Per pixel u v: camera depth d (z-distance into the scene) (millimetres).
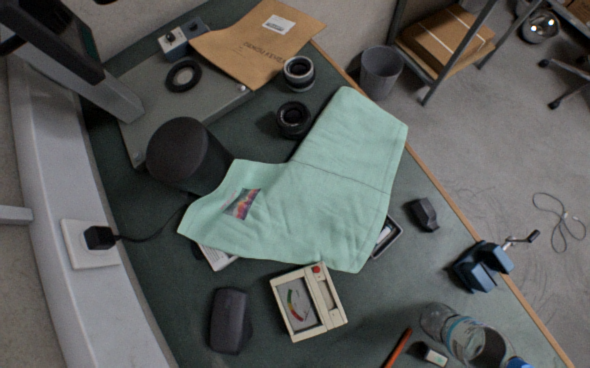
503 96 1439
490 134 1369
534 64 1505
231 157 417
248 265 419
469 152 1343
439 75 1157
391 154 460
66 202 317
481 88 1461
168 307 402
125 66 568
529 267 1144
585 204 1215
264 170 459
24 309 224
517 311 369
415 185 443
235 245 400
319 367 365
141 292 410
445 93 1459
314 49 541
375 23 1159
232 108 500
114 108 426
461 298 383
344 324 384
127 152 494
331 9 920
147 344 304
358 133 466
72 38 214
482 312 374
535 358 345
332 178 431
